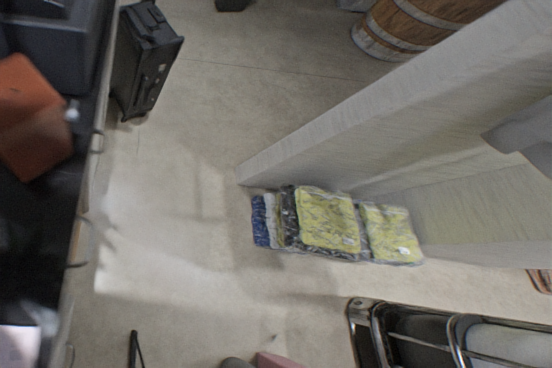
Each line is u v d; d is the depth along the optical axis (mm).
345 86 1546
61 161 315
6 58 304
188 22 1754
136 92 1126
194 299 1067
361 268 1127
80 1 266
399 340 889
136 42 922
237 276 1106
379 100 653
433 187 951
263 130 1409
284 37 1709
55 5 241
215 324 1032
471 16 1284
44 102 213
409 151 787
